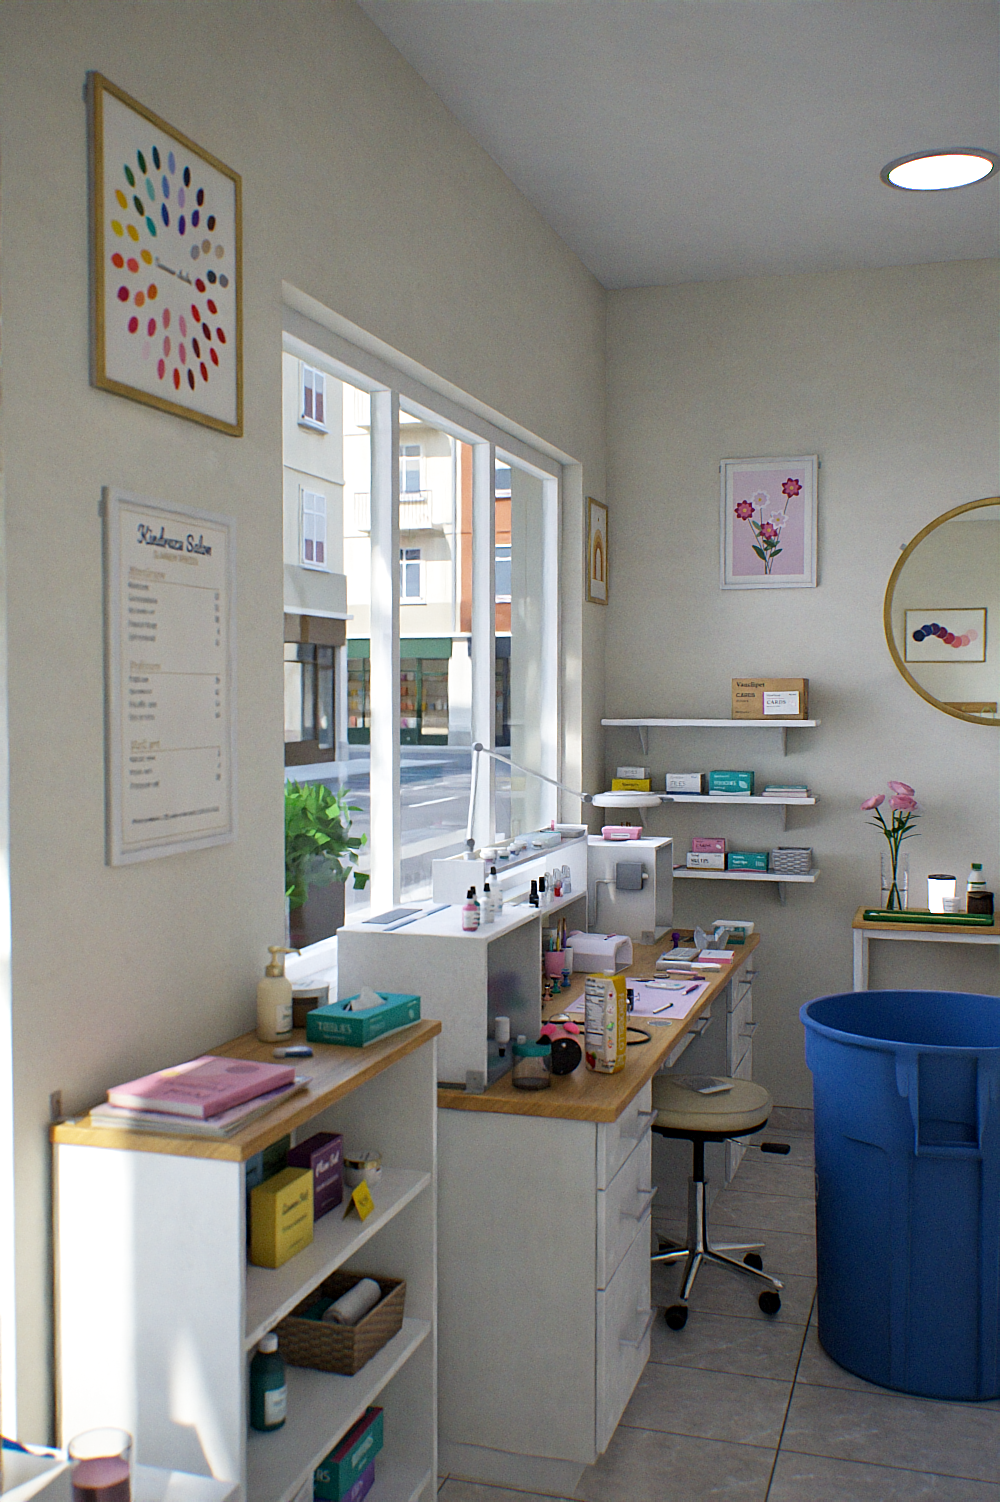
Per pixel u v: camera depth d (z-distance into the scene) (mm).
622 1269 2908
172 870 2393
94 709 2171
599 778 5236
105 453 2191
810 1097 5135
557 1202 2779
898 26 3181
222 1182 1985
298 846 7563
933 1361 3169
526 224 4278
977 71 3410
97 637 2177
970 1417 3102
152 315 2289
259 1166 2396
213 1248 1993
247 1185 2356
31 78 2006
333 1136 2542
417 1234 2734
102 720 2192
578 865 4504
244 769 2630
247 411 2624
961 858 4953
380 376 3406
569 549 4965
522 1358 2812
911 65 3378
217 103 2505
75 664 2123
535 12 3117
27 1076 2026
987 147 3883
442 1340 2860
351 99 3050
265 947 2719
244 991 2641
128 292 2223
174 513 2361
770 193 4241
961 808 4947
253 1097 2141
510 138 3823
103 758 2196
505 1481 2842
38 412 2031
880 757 5021
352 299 3068
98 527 2176
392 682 3508
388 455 3487
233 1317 1987
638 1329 3064
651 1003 3632
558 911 4529
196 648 2434
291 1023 2575
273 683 2737
